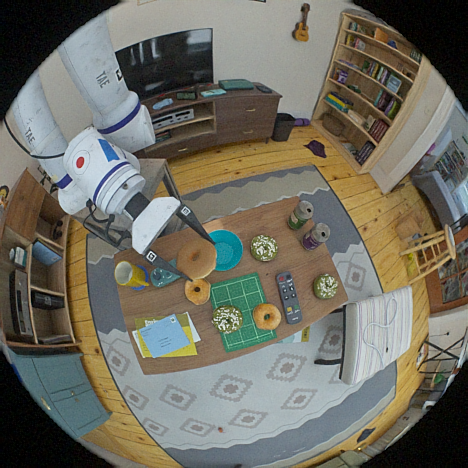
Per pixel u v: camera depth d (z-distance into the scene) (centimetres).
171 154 118.7
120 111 26.6
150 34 36.1
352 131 141.8
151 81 68.4
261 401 65.0
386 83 52.7
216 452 38.4
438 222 124.0
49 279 73.4
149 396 60.5
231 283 53.0
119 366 66.9
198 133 114.4
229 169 131.0
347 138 155.1
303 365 75.3
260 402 64.7
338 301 51.1
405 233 103.8
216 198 118.3
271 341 46.0
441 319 51.8
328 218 116.0
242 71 98.1
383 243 110.5
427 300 84.7
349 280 97.4
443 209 101.1
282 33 57.1
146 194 54.3
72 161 15.4
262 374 73.7
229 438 48.4
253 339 46.0
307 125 167.9
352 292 94.0
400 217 124.7
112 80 16.9
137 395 59.0
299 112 157.1
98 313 80.3
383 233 114.6
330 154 150.5
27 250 43.8
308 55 81.0
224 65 88.5
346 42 46.3
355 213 120.6
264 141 149.5
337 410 54.3
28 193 42.3
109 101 21.6
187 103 83.7
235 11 32.1
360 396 56.5
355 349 46.0
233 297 51.3
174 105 83.0
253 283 53.3
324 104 143.2
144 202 24.9
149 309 48.1
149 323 45.9
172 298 50.3
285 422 55.2
